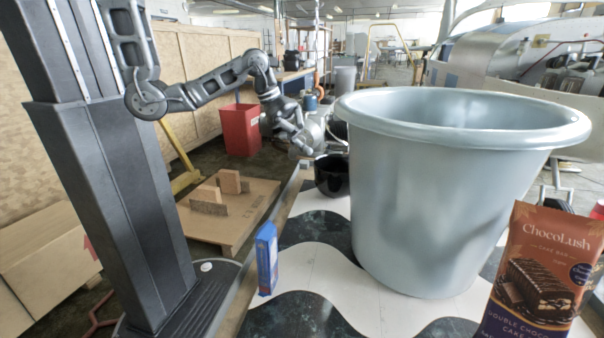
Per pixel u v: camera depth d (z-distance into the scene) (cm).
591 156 102.5
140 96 54.3
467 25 936.4
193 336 87.3
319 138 122.3
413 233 30.8
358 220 37.9
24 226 124.8
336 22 2122.5
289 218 54.6
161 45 236.1
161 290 88.6
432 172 26.1
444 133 22.4
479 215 27.7
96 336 111.5
